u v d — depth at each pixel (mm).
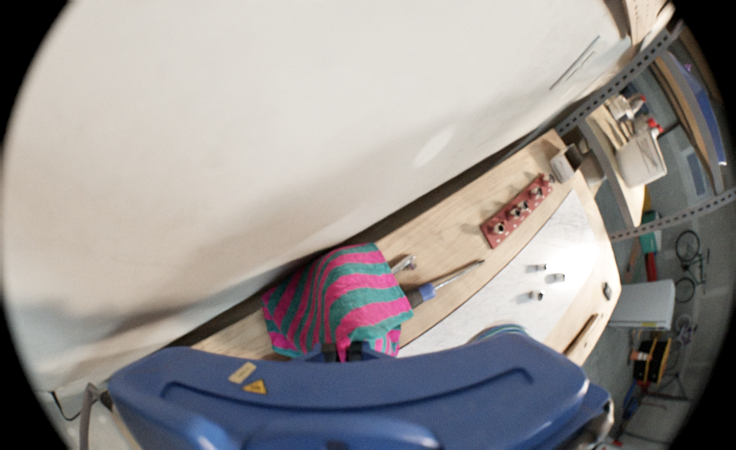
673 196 1035
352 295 201
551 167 440
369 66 63
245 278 224
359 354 126
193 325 288
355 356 126
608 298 372
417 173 241
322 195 149
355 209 234
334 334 150
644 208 1702
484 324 343
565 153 453
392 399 63
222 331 304
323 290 219
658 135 418
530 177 422
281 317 287
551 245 389
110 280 55
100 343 77
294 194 123
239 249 143
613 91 260
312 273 319
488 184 403
